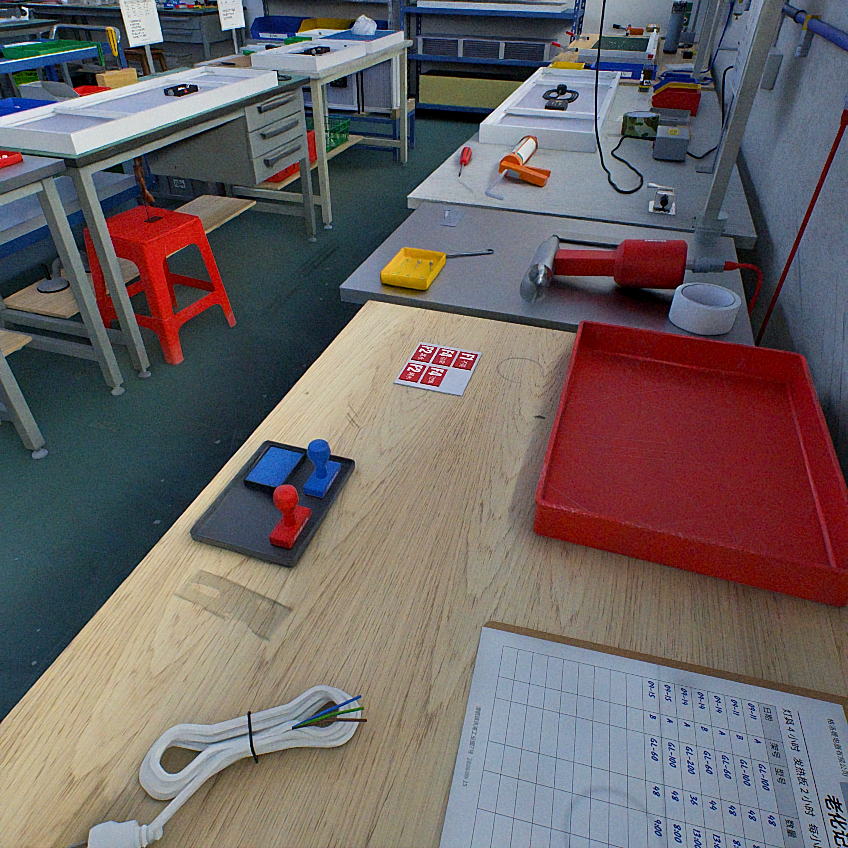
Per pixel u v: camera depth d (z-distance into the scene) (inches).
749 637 21.86
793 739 18.91
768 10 44.27
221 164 105.93
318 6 228.35
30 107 87.47
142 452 76.27
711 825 17.03
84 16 255.70
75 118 79.92
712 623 22.30
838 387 34.24
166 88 92.38
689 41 158.24
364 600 22.92
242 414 82.64
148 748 18.63
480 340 38.11
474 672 20.54
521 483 28.00
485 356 36.63
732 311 38.11
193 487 71.48
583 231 52.91
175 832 16.88
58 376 89.36
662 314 41.07
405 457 29.33
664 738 18.89
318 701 19.40
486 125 74.87
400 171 171.99
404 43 153.14
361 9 224.54
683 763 18.32
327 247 128.39
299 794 17.67
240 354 94.67
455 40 206.69
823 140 46.26
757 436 30.64
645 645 21.56
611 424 31.28
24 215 113.27
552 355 36.80
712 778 18.00
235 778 17.99
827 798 17.61
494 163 69.16
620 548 24.45
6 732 18.96
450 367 35.49
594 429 30.94
